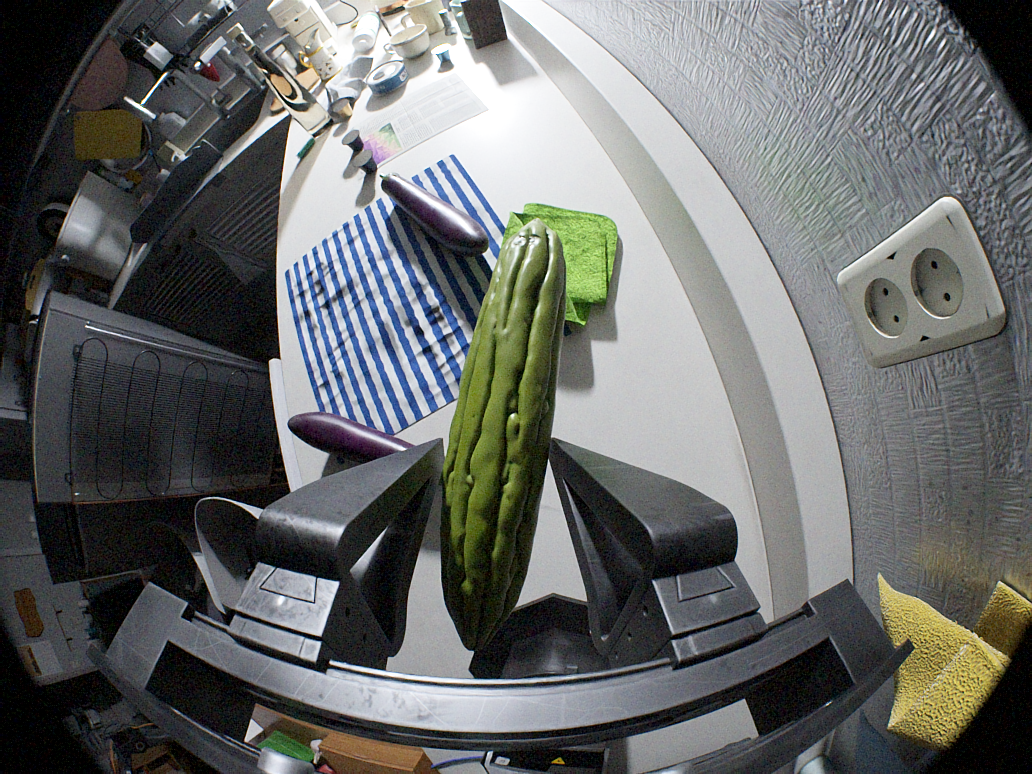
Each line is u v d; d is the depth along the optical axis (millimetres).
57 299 301
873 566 157
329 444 344
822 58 82
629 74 297
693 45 179
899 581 120
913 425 120
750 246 248
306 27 487
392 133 456
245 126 755
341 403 396
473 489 105
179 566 853
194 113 634
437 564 349
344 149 475
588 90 322
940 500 91
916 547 108
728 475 307
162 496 620
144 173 684
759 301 241
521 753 170
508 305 120
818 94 104
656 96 285
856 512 188
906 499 126
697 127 253
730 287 248
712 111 217
